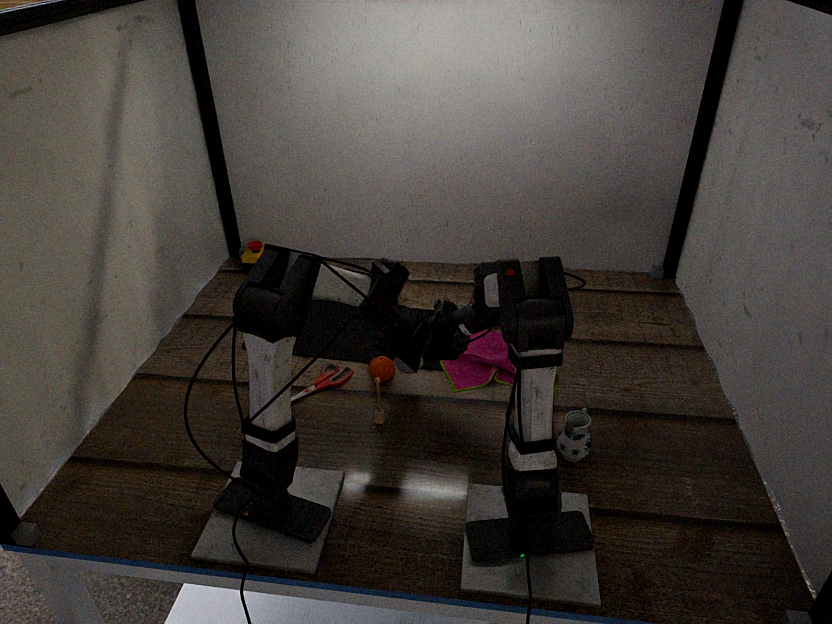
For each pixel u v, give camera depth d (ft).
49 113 3.605
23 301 3.473
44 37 3.533
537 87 4.978
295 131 5.476
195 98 5.321
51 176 3.637
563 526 3.314
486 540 3.253
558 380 4.393
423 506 3.536
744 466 3.726
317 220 5.922
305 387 4.451
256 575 3.199
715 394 4.278
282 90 5.296
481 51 4.897
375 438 4.003
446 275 5.764
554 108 5.043
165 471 3.809
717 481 3.635
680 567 3.171
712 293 4.624
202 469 3.815
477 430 4.041
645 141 5.094
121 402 4.363
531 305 2.802
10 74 3.293
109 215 4.211
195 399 4.371
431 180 5.530
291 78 5.227
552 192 5.435
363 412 4.214
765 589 3.058
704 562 3.191
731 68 4.527
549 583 3.072
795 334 3.375
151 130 4.661
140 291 4.640
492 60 4.923
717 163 4.746
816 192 3.254
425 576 3.164
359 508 3.536
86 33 3.880
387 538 3.362
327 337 4.948
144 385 4.516
